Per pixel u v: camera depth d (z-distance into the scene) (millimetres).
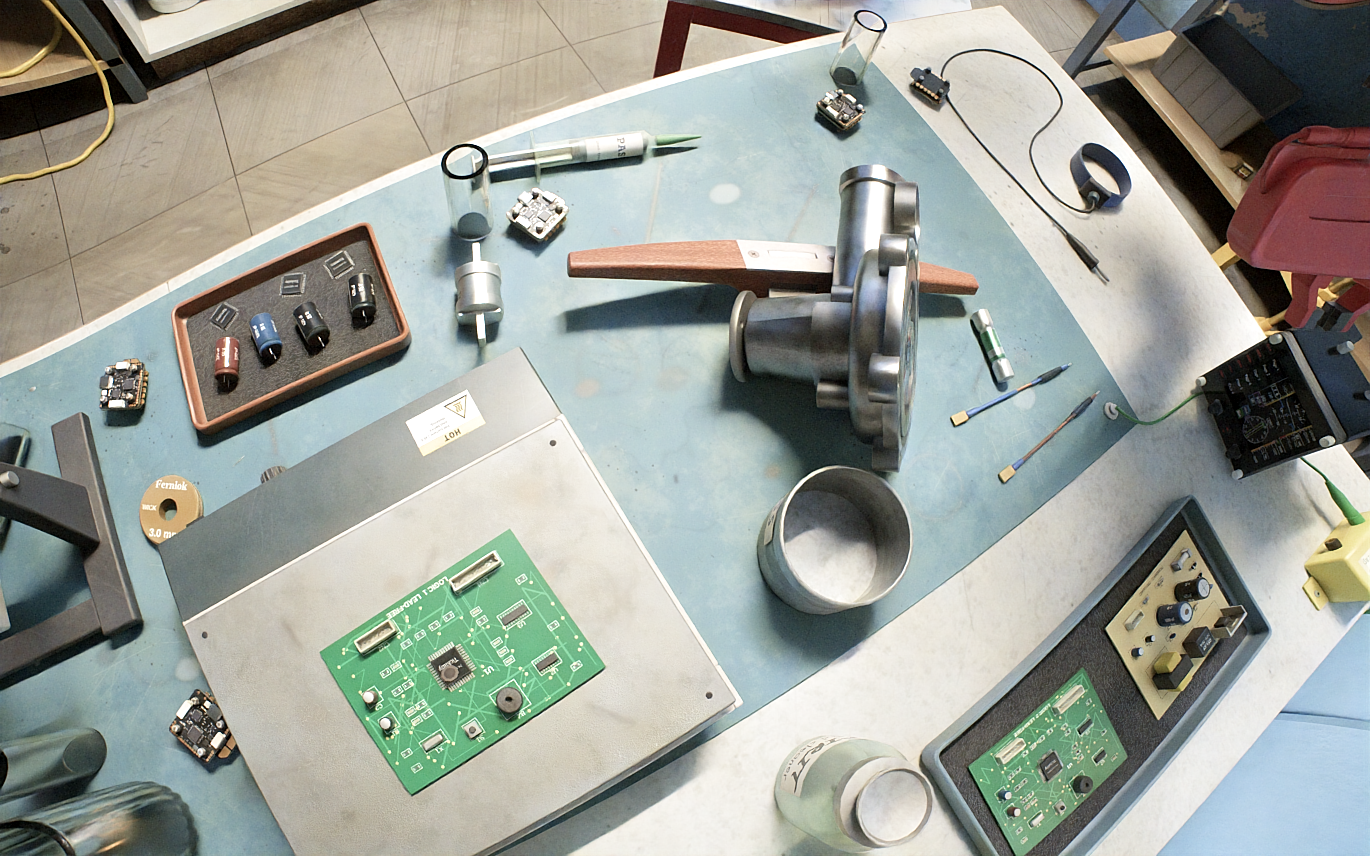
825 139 553
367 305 429
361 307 427
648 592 349
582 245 486
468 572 334
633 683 333
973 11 666
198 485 392
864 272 381
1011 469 474
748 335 427
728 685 348
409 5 1566
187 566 325
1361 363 1459
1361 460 1394
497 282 445
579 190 501
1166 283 574
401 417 372
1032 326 523
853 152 553
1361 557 467
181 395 408
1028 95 628
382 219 471
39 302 1176
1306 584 489
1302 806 381
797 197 527
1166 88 1688
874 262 384
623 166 513
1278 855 361
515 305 464
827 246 483
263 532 338
